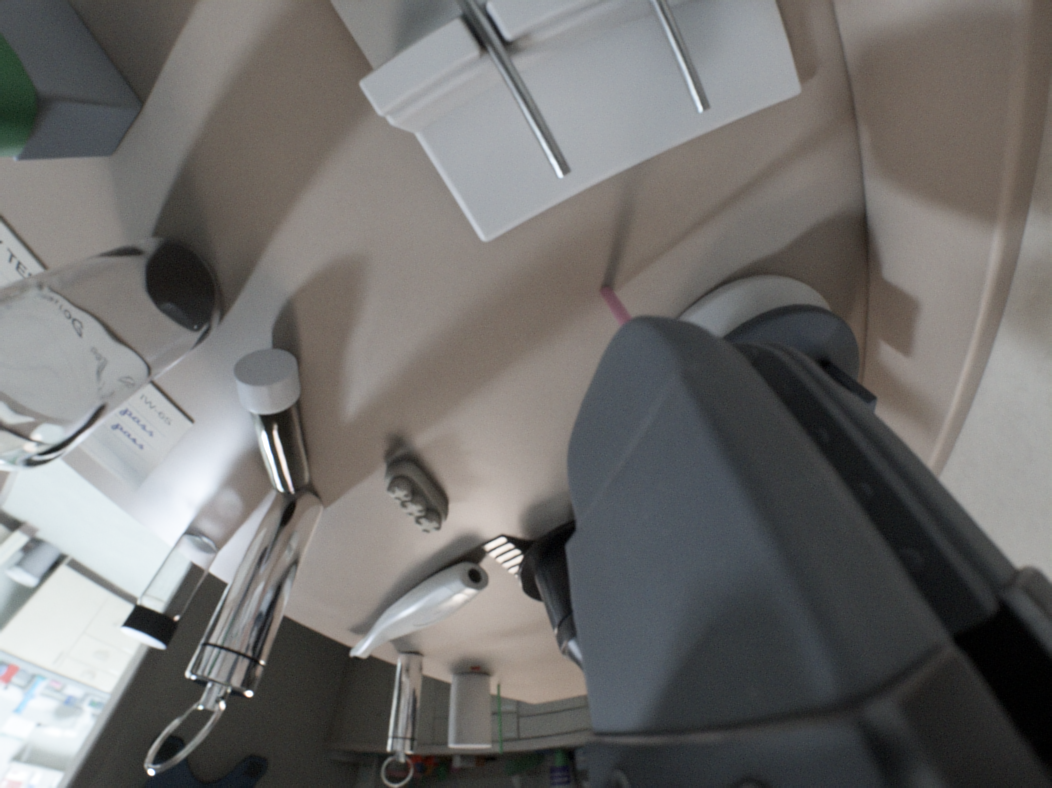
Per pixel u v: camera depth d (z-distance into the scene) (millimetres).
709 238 102
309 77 70
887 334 110
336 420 124
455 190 83
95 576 1861
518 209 87
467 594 162
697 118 77
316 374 114
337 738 1198
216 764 771
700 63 70
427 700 1260
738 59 69
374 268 98
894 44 55
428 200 91
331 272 97
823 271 109
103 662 1579
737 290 104
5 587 1402
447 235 96
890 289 100
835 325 94
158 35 55
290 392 101
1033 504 69
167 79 62
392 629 196
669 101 75
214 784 682
